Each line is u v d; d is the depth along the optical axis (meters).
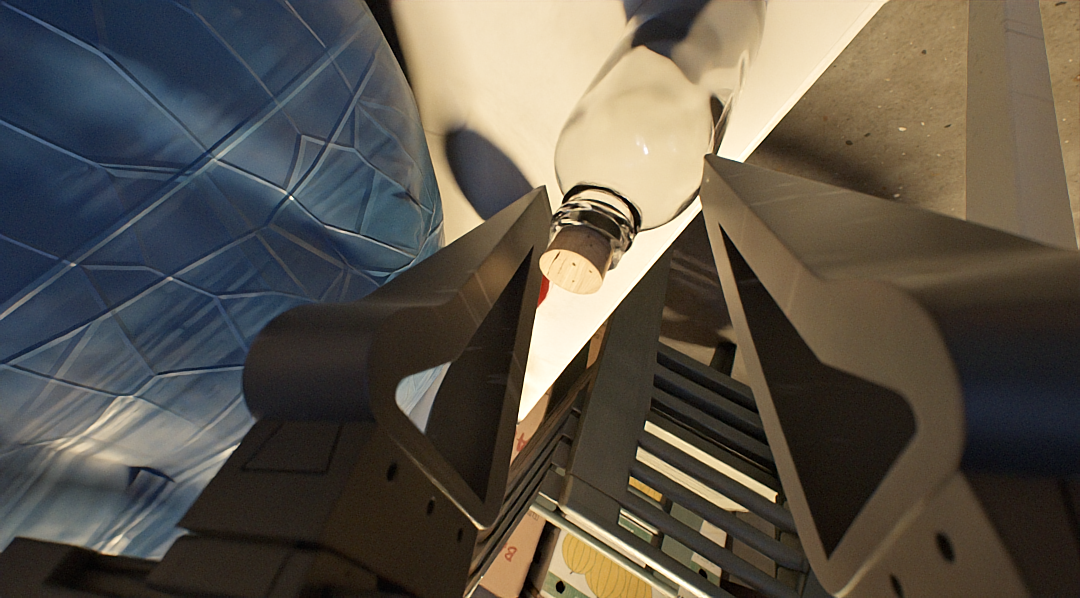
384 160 0.153
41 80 0.104
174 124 0.118
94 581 0.051
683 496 0.679
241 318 0.133
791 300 0.055
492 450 0.079
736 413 0.835
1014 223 0.245
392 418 0.052
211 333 0.129
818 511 0.061
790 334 0.072
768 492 0.791
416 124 0.168
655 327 0.788
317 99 0.136
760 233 0.062
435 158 0.238
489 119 0.196
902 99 0.719
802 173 0.872
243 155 0.127
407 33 0.181
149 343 0.121
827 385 0.067
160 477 0.140
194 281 0.125
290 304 0.141
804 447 0.064
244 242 0.132
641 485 1.430
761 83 0.136
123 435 0.125
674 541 1.060
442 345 0.062
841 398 0.066
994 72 0.322
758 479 0.784
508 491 0.695
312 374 0.050
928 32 0.648
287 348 0.053
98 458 0.127
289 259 0.141
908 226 0.052
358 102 0.144
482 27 0.163
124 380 0.119
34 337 0.107
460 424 0.084
